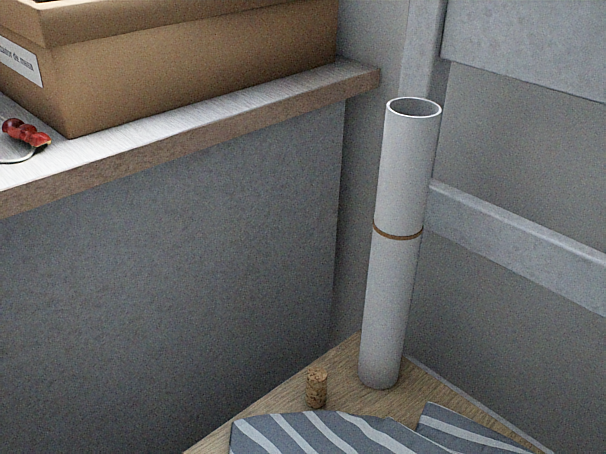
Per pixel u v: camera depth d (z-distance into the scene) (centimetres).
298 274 79.4
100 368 61.6
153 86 53.8
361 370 65.7
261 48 60.8
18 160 46.6
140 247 58.6
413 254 56.2
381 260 56.6
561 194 58.4
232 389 79.8
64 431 61.8
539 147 58.3
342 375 67.2
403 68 55.4
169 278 63.1
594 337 61.5
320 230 78.7
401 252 55.4
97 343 59.9
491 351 72.6
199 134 53.9
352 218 82.6
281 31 61.7
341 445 58.0
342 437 58.6
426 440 53.2
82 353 59.1
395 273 56.8
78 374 59.9
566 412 67.6
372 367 64.0
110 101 51.5
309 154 70.6
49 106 50.7
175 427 74.6
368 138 74.8
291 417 60.5
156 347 66.1
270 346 81.9
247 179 65.1
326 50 67.5
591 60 43.7
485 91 60.4
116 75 50.9
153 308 63.3
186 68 55.5
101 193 52.9
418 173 51.0
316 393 61.8
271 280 75.8
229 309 72.3
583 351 63.1
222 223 65.2
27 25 46.3
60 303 54.8
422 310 79.0
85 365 60.0
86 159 47.4
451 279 73.2
